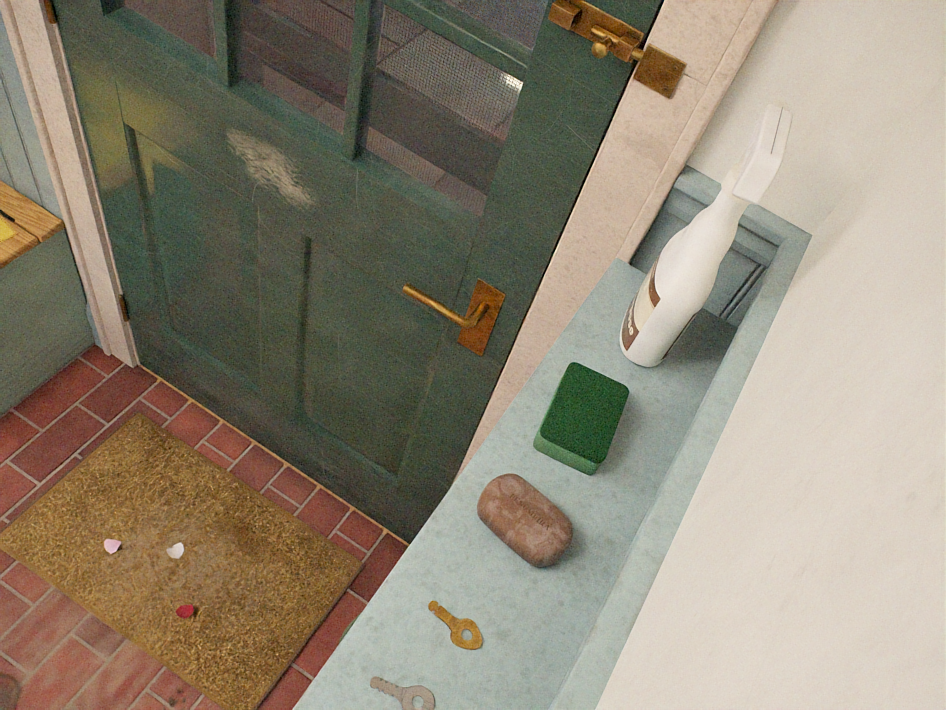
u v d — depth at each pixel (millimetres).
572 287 1030
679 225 901
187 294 1644
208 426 1985
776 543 359
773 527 377
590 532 689
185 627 1696
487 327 1199
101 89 1303
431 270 1181
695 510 565
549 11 808
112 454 1877
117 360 2032
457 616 620
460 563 645
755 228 826
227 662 1676
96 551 1742
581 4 783
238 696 1645
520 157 953
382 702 571
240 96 1143
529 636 624
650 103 800
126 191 1482
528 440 729
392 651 593
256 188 1268
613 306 852
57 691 1582
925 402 296
